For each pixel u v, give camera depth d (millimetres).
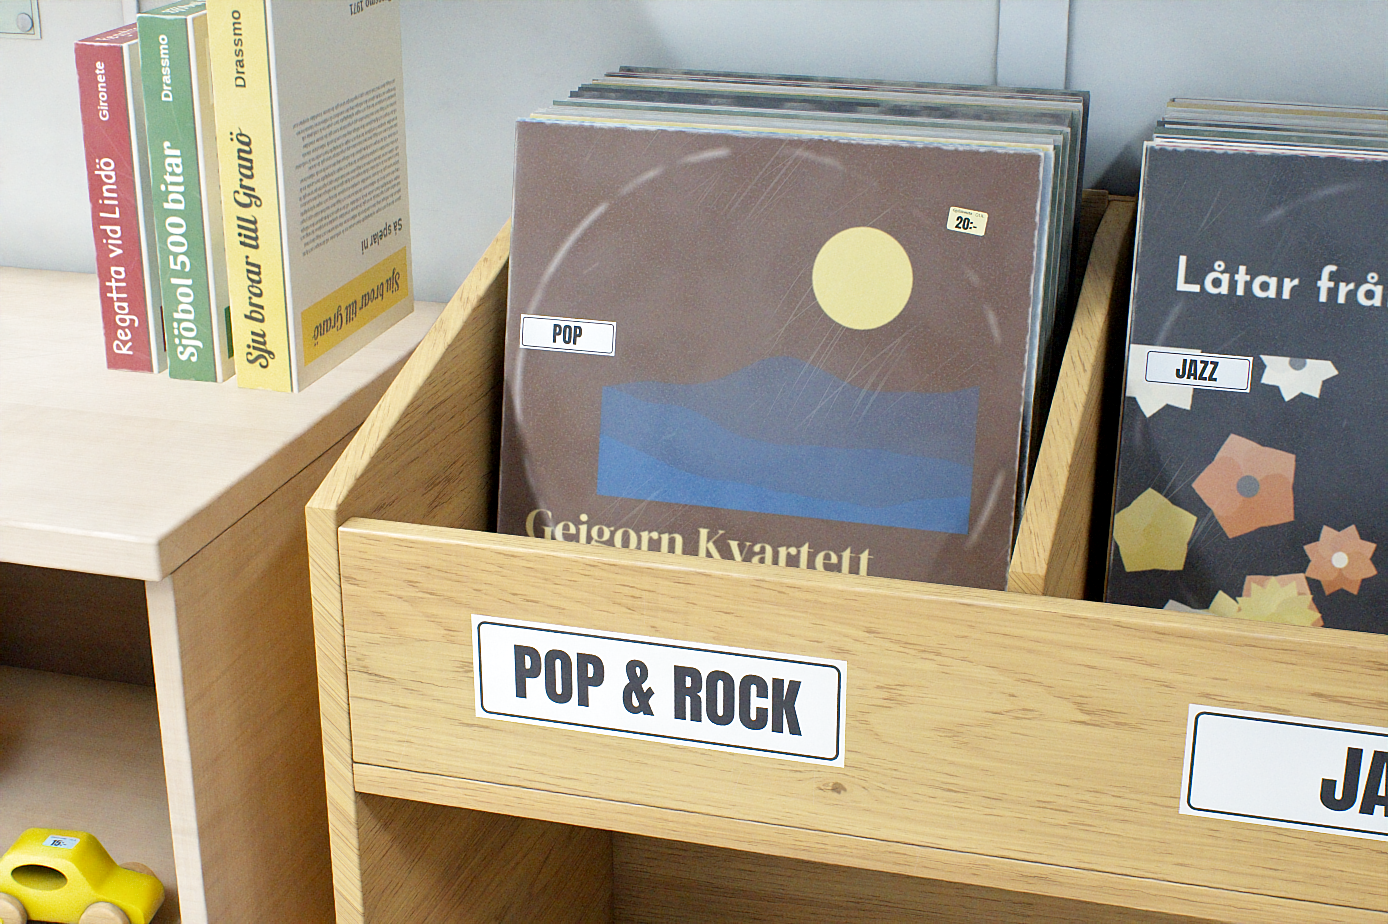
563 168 1262
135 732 1680
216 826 1255
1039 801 1055
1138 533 1233
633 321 1263
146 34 1320
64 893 1397
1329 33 1328
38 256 1654
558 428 1285
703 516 1267
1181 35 1354
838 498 1243
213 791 1247
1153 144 1209
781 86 1369
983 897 1590
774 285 1236
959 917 1602
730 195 1236
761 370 1245
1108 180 1399
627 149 1250
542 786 1135
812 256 1228
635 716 1103
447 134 1521
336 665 1145
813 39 1422
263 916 1328
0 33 1593
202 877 1245
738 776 1099
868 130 1247
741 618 1066
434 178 1536
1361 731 993
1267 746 1009
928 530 1231
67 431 1310
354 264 1436
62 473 1244
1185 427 1217
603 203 1258
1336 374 1191
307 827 1379
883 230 1215
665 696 1094
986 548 1223
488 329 1300
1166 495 1226
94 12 1566
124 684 1757
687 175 1242
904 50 1407
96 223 1384
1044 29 1372
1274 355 1198
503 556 1092
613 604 1084
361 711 1151
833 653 1058
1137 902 1059
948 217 1203
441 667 1127
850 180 1216
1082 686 1026
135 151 1357
